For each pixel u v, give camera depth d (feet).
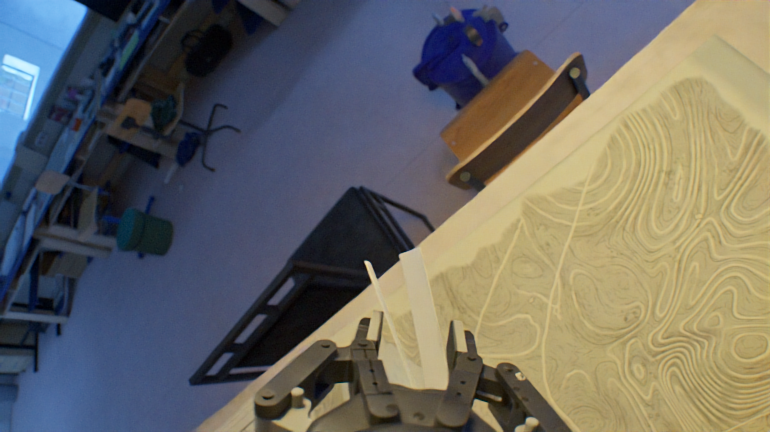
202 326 8.814
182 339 9.184
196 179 10.543
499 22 4.865
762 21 1.544
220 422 2.928
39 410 14.599
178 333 9.344
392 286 2.348
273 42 10.024
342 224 4.936
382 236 4.558
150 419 9.301
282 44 9.743
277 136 8.847
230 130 10.116
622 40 5.031
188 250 9.919
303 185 7.937
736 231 1.453
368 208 4.787
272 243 8.055
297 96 8.797
